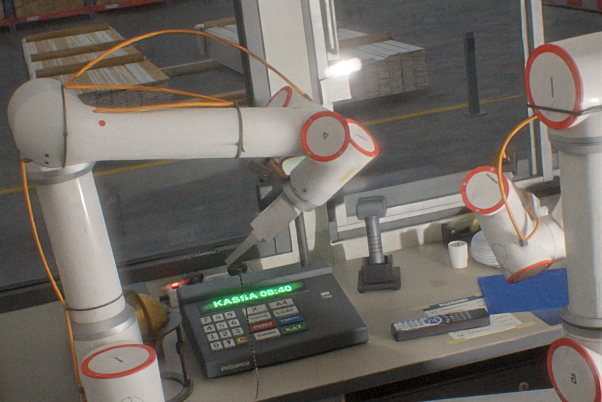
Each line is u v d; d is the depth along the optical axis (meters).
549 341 2.170
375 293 2.472
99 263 1.733
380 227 2.729
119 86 1.632
